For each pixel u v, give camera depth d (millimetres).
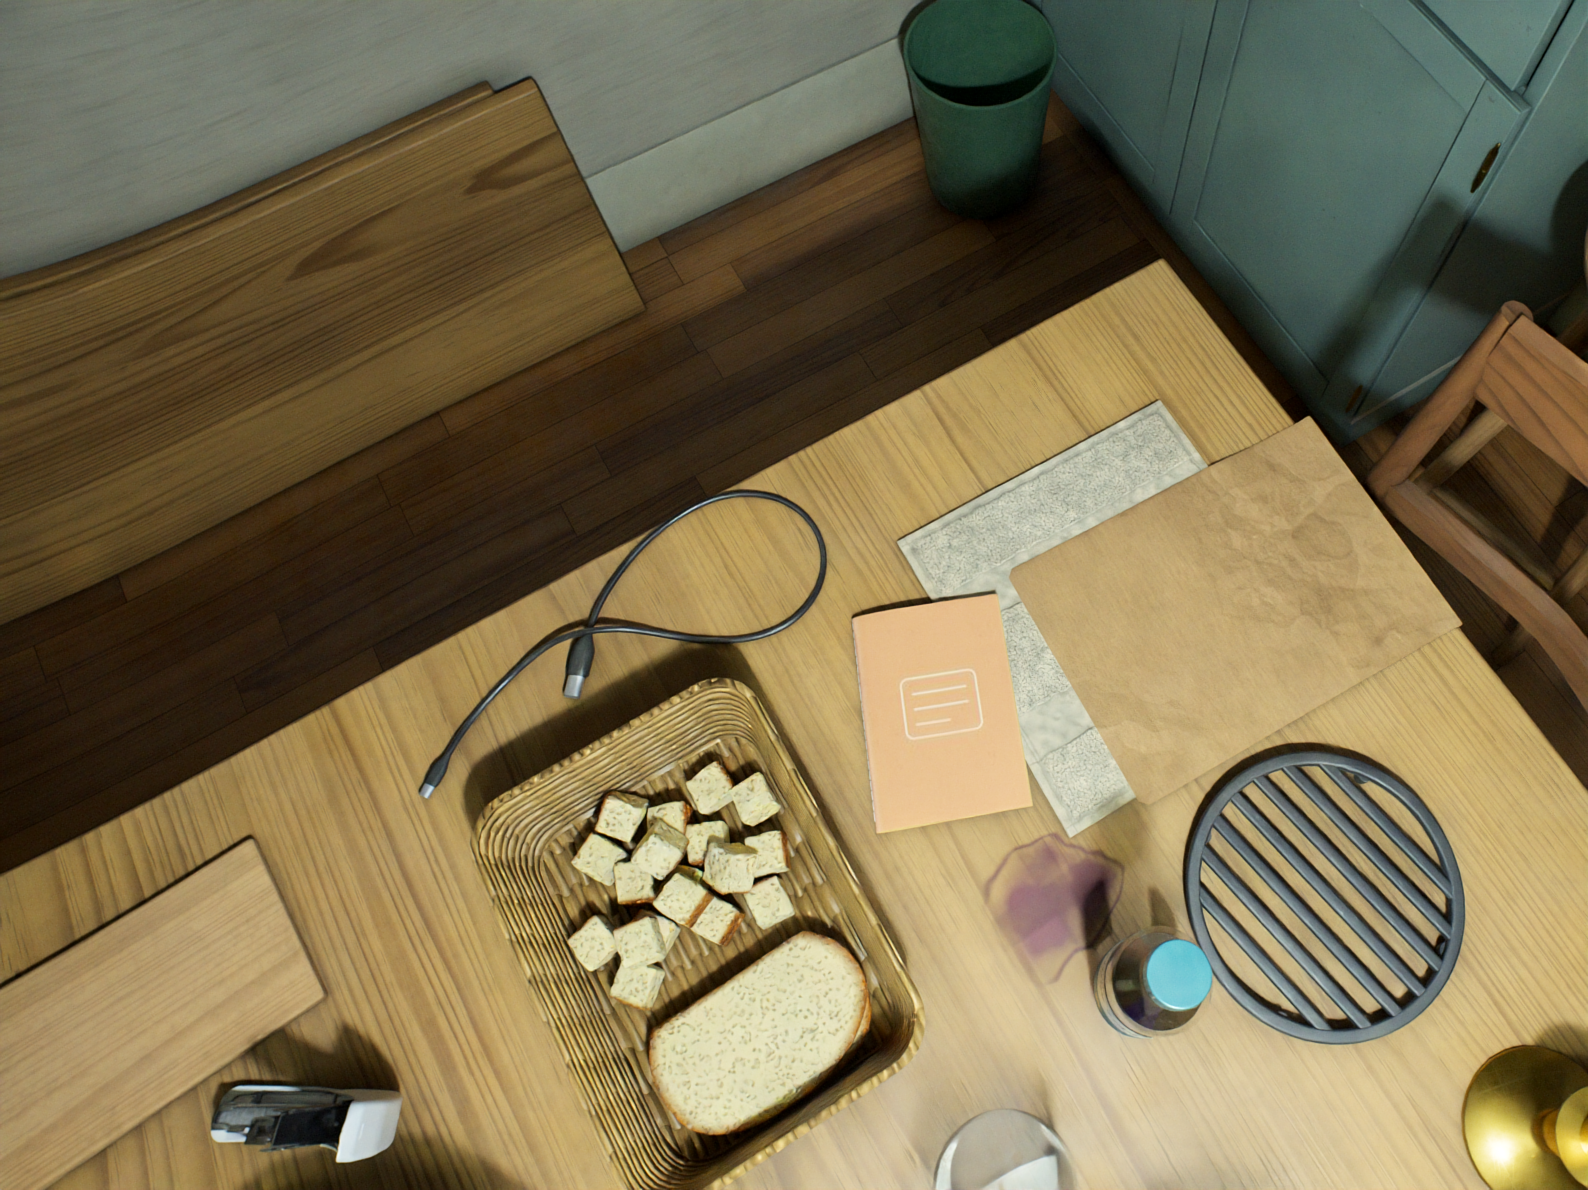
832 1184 713
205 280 1419
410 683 826
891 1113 729
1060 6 1787
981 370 935
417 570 1651
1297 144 1438
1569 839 804
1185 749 816
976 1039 747
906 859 788
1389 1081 743
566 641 841
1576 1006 762
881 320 1828
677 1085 705
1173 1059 745
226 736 1554
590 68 1574
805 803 728
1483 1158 720
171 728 1556
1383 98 1263
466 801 796
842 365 1795
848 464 900
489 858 719
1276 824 803
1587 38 1037
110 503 1552
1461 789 815
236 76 1310
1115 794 804
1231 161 1585
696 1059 711
